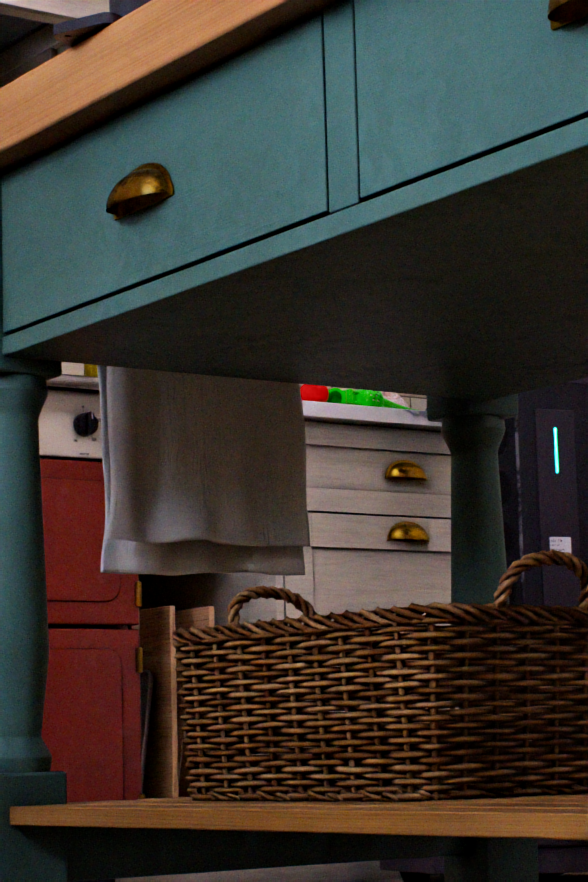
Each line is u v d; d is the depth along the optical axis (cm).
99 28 193.7
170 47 183.2
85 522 369.9
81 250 201.4
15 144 206.8
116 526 236.3
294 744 195.8
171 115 189.2
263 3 171.6
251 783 200.9
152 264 190.5
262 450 249.5
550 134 147.3
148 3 186.8
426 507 421.1
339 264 177.3
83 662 366.1
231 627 203.4
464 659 185.3
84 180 201.7
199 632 206.9
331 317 199.0
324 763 192.6
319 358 219.8
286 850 228.9
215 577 415.1
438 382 236.5
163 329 202.4
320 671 193.0
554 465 382.0
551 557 190.3
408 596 416.6
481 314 199.7
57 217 205.7
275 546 251.6
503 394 246.0
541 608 191.6
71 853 213.8
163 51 184.1
